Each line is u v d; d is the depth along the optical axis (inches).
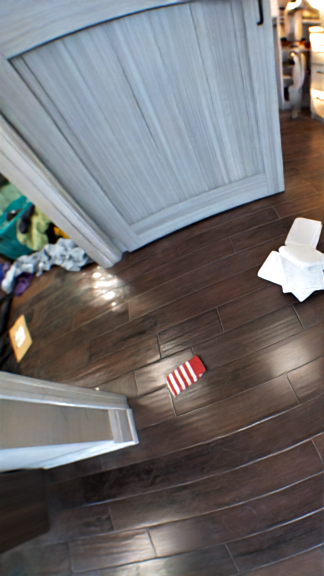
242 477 23.14
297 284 32.86
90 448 19.82
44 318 34.39
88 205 28.78
